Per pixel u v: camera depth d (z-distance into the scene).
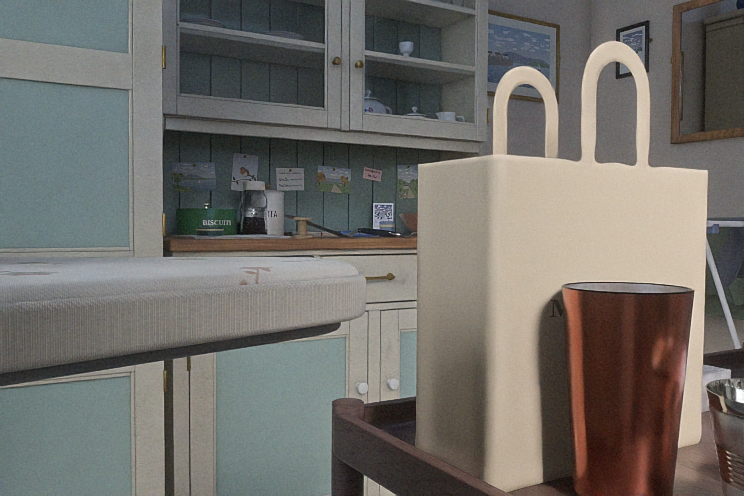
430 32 2.591
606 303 0.448
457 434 0.526
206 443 1.758
